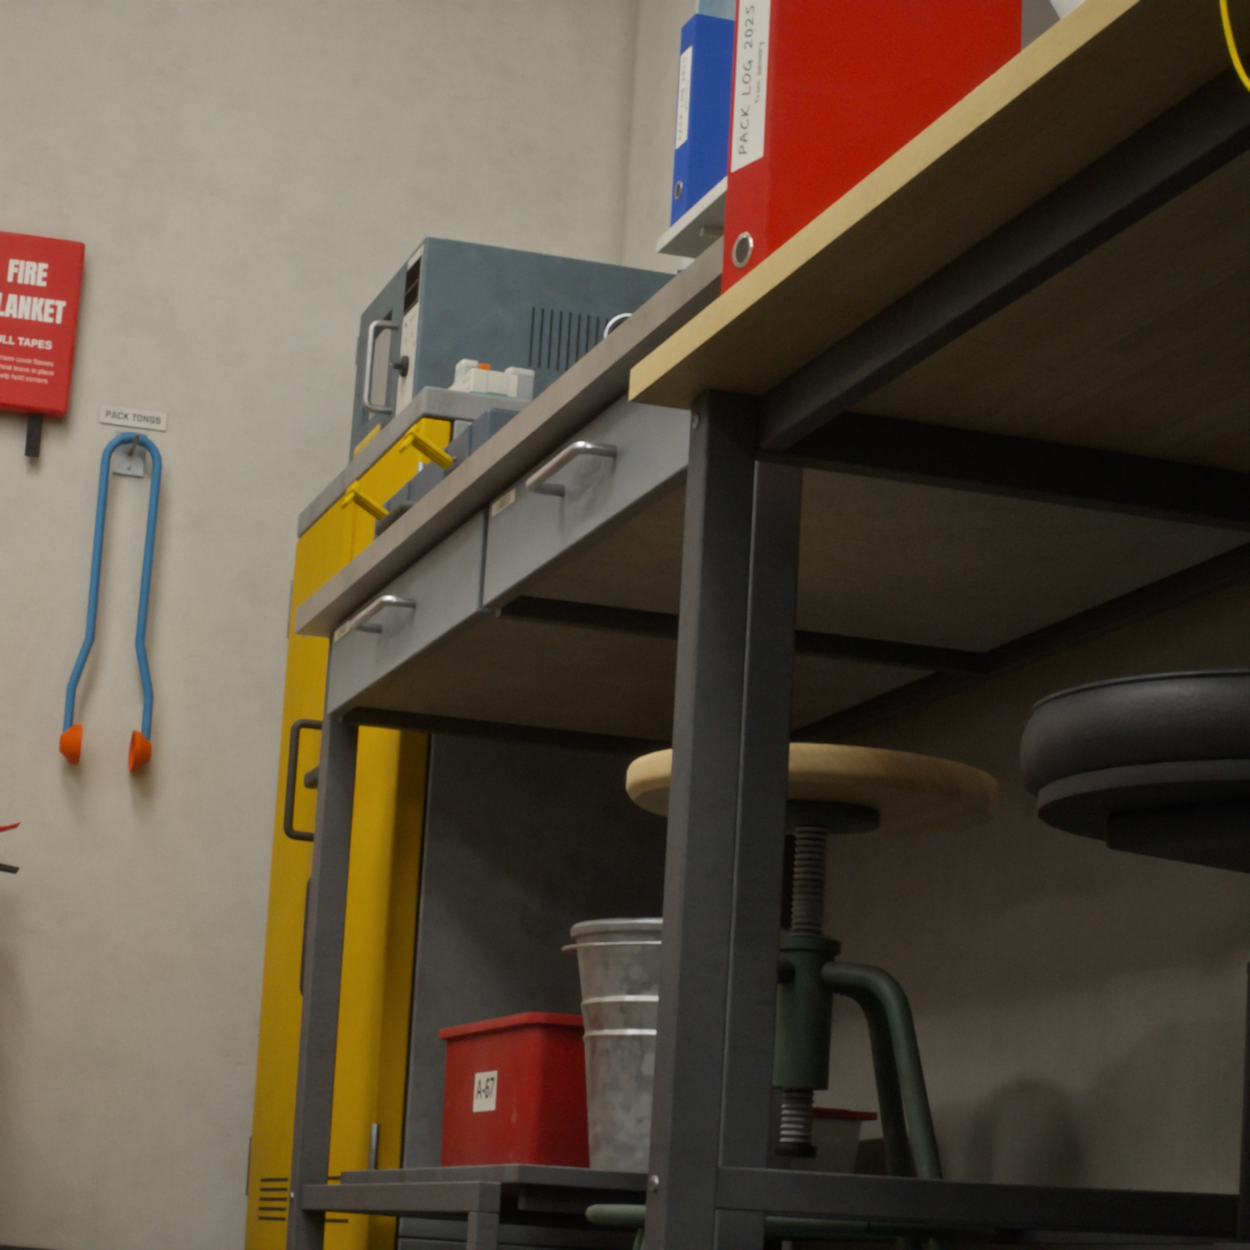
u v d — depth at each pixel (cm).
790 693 239.8
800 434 222.7
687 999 218.1
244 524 500.3
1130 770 178.6
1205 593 294.7
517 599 316.9
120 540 493.5
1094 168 175.9
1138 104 167.2
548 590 311.1
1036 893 340.6
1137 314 203.5
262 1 517.1
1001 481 233.5
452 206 521.0
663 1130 216.7
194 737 491.6
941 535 278.9
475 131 524.7
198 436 500.5
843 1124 364.5
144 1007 481.4
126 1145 476.6
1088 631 309.1
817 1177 219.2
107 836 484.4
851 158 223.4
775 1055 271.2
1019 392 223.0
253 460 502.6
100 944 481.0
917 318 199.8
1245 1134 183.8
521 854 400.4
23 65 502.3
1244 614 302.0
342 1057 408.6
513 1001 396.6
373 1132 387.3
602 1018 320.8
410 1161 388.7
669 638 322.8
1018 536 277.5
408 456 411.9
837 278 200.3
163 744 489.8
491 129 525.7
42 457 491.9
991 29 231.9
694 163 410.9
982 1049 349.1
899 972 375.2
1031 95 167.1
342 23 520.8
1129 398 222.6
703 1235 215.4
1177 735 175.6
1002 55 232.0
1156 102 166.7
